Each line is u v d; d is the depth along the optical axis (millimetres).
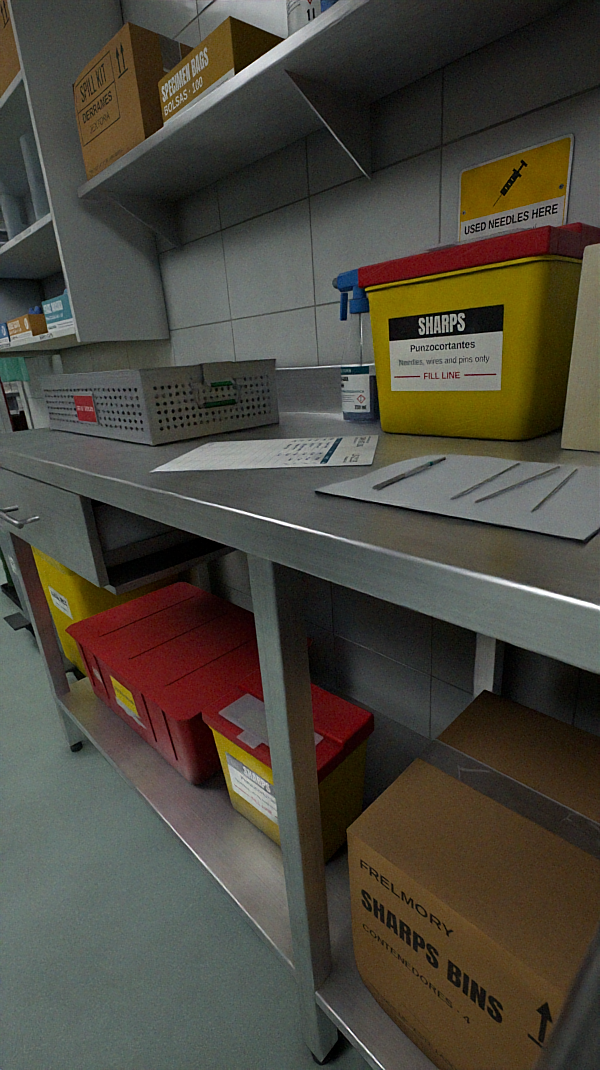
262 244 1144
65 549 881
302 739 580
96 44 1229
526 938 493
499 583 286
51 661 1385
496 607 292
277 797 624
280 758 590
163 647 1234
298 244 1071
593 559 301
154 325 1468
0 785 1394
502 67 721
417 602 333
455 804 643
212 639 1253
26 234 1384
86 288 1323
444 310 662
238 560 1599
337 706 913
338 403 1096
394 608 1176
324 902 686
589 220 700
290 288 1122
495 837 596
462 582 303
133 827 1235
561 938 492
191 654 1196
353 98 845
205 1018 865
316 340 1112
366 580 361
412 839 602
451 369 683
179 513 531
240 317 1267
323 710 906
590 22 641
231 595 1693
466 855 578
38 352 2075
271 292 1167
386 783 1056
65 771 1425
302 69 749
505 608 288
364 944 672
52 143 1207
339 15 642
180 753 1062
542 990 467
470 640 1048
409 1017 646
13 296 1976
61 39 1178
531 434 657
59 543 896
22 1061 829
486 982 521
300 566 411
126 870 1131
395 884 582
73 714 1343
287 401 1208
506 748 726
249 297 1223
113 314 1383
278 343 1198
